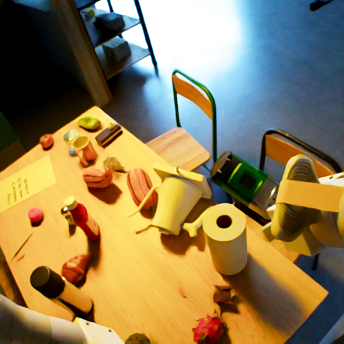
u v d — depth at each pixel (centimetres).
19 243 116.6
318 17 334.6
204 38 341.2
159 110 270.8
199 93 147.0
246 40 322.0
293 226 30.1
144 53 311.7
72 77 334.5
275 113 240.4
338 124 220.1
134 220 113.2
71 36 235.0
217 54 312.9
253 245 97.8
